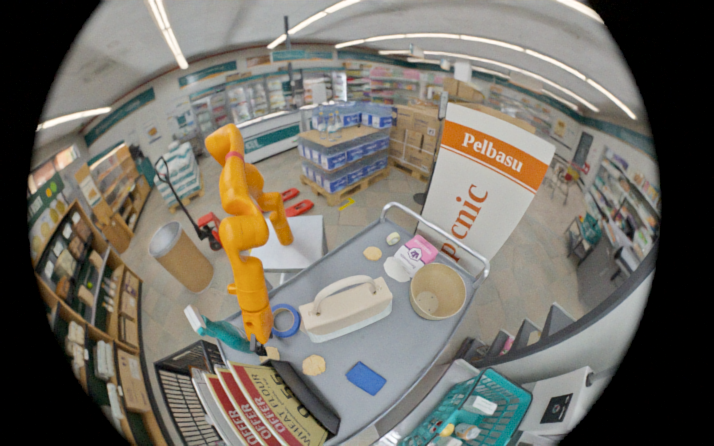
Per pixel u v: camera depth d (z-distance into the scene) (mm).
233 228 280
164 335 836
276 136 3427
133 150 2526
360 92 7321
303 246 967
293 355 399
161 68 2036
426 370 325
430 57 6924
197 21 1152
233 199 322
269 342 424
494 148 419
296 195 2416
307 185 2670
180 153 2317
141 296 1049
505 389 213
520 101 4714
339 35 4280
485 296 1182
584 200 1893
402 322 470
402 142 2595
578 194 2278
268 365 296
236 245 282
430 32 2617
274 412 139
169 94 2885
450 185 618
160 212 2344
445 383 409
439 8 1605
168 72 2473
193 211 2313
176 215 2251
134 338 562
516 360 315
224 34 2174
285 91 3313
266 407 138
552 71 1554
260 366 249
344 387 326
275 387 220
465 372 420
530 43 1172
